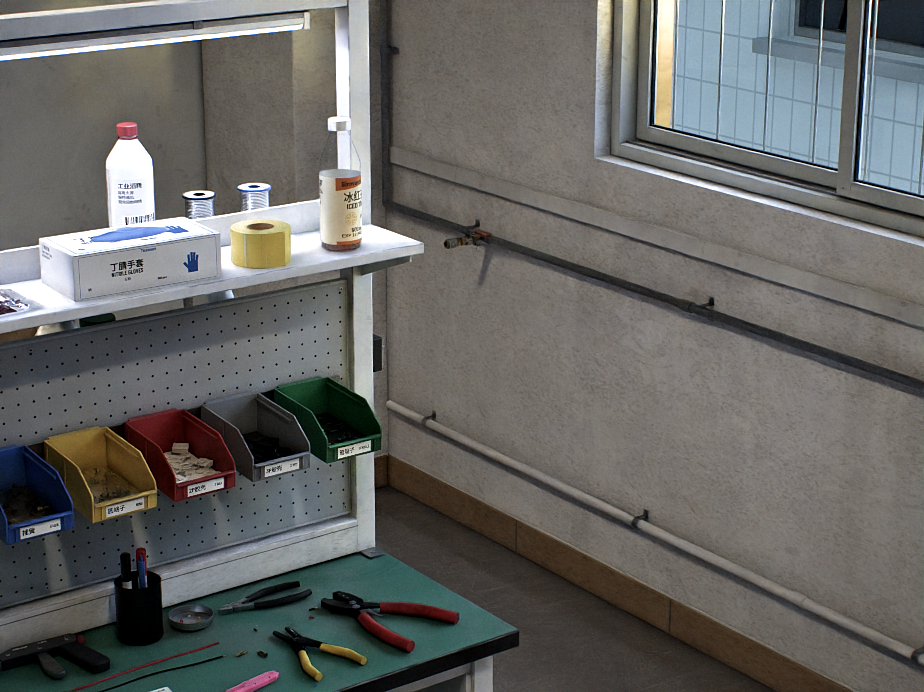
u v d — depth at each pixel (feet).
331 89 17.558
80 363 9.779
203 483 9.723
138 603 9.915
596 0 15.320
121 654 9.901
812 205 14.076
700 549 15.359
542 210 16.357
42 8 17.479
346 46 10.238
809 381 14.192
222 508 10.516
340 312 10.664
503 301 17.035
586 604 16.541
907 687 13.958
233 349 10.306
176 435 10.169
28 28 9.131
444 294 17.744
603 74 15.534
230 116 18.306
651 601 16.086
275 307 10.399
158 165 18.575
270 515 10.720
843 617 14.209
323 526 10.927
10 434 9.643
